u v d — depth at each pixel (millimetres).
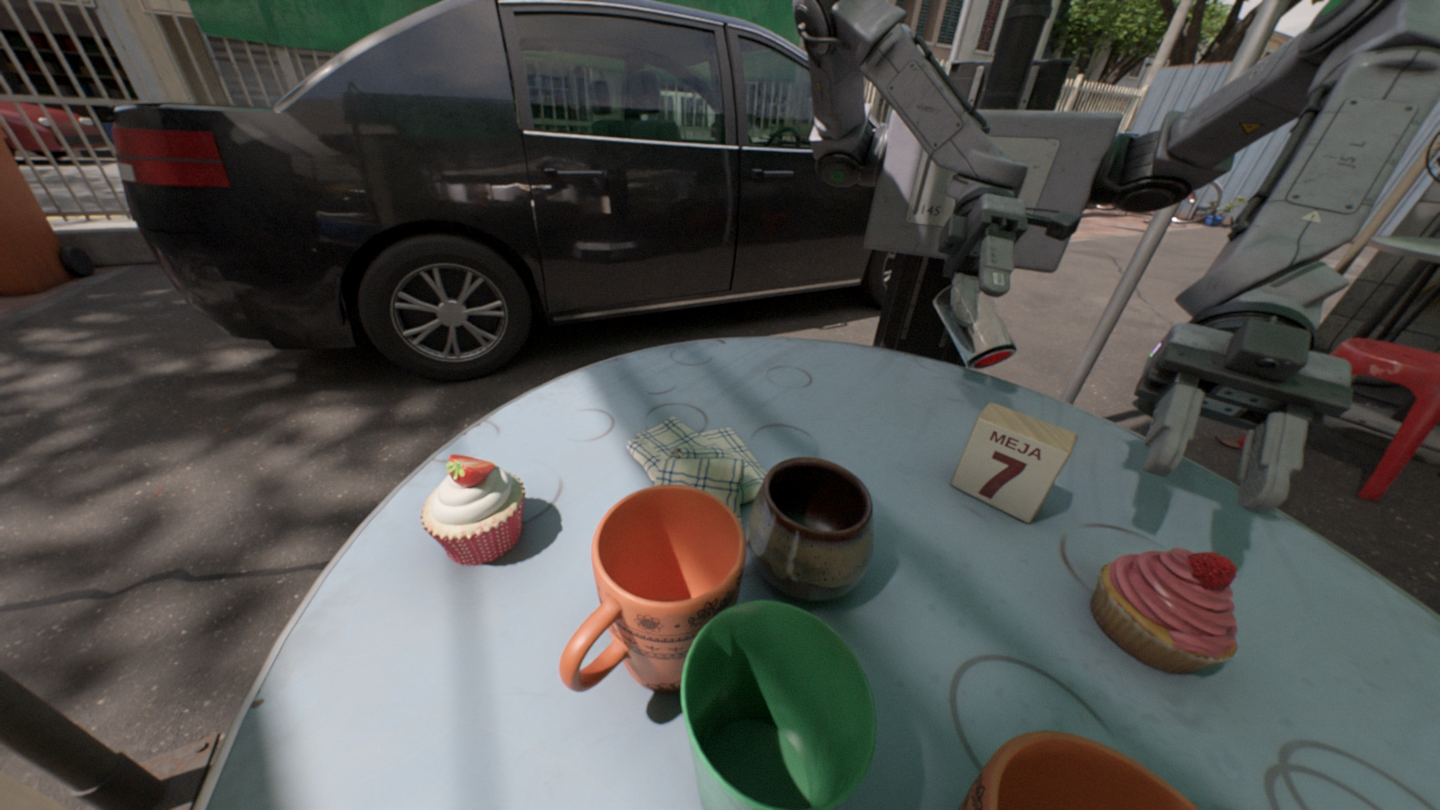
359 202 1539
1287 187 380
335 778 214
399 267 1665
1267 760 235
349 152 1482
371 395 1858
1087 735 241
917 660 273
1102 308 3233
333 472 1452
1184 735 243
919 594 312
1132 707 254
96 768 668
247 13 2950
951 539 356
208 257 1496
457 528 296
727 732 232
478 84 1584
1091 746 155
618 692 251
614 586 202
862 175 862
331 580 304
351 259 1687
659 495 261
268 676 251
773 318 2805
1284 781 227
